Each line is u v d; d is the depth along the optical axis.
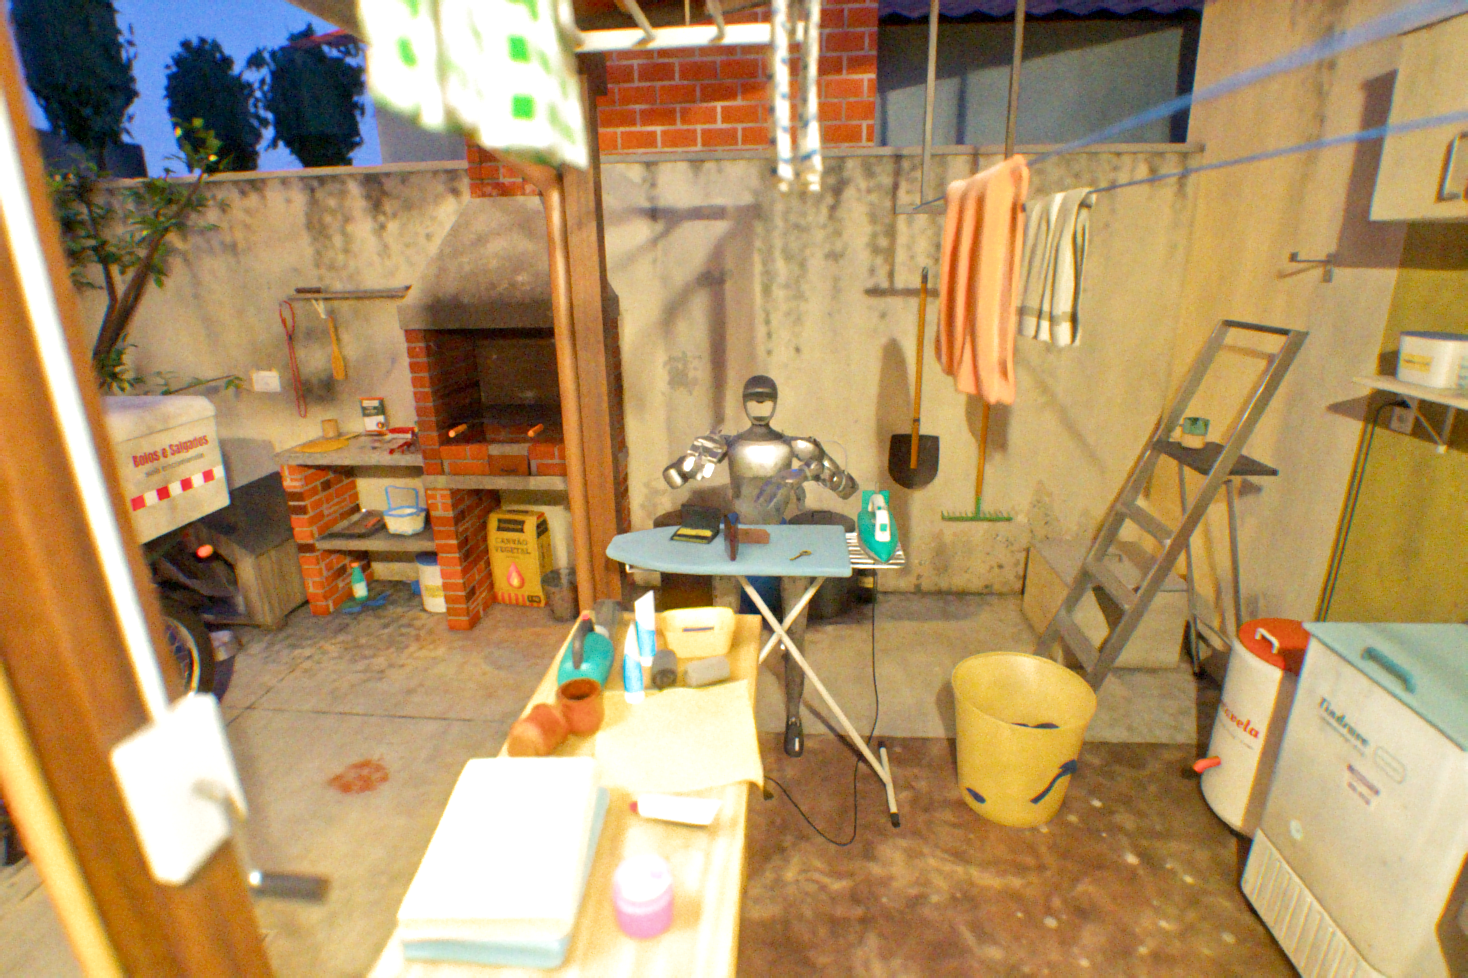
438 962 0.895
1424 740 1.287
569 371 2.193
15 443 0.496
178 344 3.621
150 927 0.625
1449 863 1.257
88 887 0.616
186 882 0.644
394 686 2.935
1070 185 3.062
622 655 1.609
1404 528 1.957
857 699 2.807
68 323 0.534
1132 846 2.064
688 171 3.175
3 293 0.485
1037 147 3.010
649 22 2.063
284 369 3.614
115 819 0.586
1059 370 3.303
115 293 3.564
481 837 0.982
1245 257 2.691
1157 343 3.230
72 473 0.539
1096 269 3.157
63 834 0.561
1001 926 1.826
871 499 2.154
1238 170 2.726
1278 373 2.165
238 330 3.571
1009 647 3.154
